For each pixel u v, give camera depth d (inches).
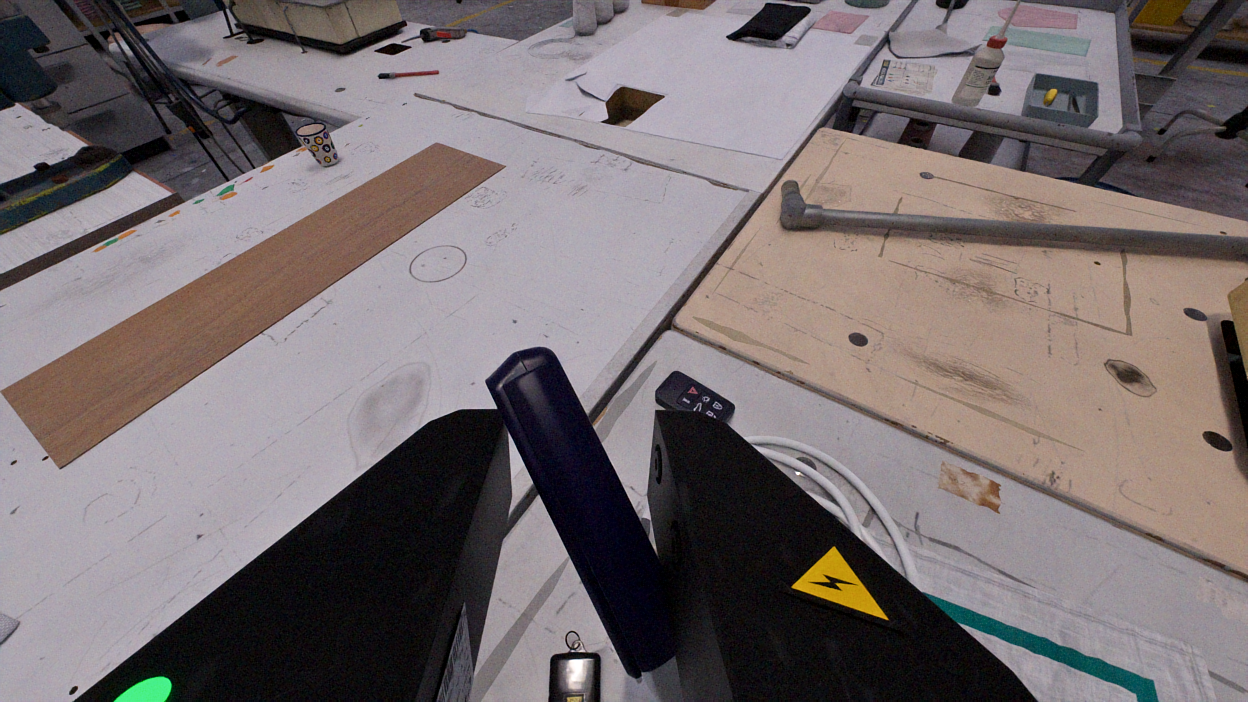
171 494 17.09
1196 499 15.15
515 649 13.19
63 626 14.41
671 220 26.80
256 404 19.55
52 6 79.46
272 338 21.97
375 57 47.76
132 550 15.84
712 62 41.77
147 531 16.24
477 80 41.29
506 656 13.08
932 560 14.22
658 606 3.22
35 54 80.02
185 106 52.02
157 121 110.59
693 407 17.46
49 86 29.23
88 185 31.76
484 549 3.02
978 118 28.80
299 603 2.13
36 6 78.12
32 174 31.75
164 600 14.79
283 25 49.81
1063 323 20.15
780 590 2.32
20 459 18.28
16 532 16.39
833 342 19.95
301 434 18.53
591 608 13.78
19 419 19.51
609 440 17.33
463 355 20.86
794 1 52.64
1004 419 17.27
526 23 148.06
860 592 2.33
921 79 35.37
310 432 18.58
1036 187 26.76
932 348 19.54
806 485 15.94
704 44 44.77
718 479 3.11
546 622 13.59
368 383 20.04
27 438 18.89
